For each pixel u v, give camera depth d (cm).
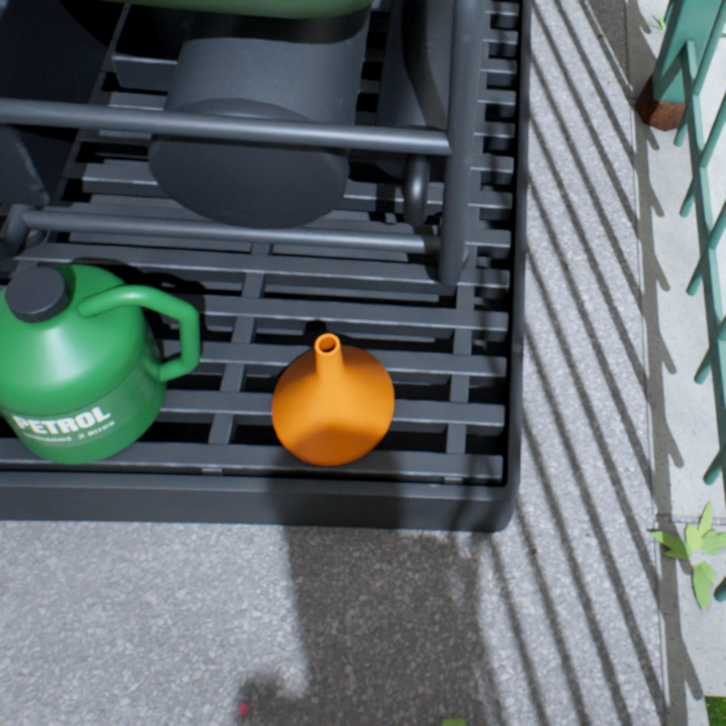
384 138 92.3
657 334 131.3
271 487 104.6
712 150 123.3
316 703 103.6
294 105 100.7
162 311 94.6
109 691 102.7
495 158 130.9
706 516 117.8
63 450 99.8
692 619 111.4
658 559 114.7
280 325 115.9
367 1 93.7
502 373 113.2
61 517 109.8
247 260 118.3
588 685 107.0
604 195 144.0
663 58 143.7
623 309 133.4
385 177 139.4
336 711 103.4
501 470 106.9
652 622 111.2
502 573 112.4
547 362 127.7
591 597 112.0
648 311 133.1
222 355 111.2
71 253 116.7
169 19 125.7
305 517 110.4
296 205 107.8
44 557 109.1
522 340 117.2
